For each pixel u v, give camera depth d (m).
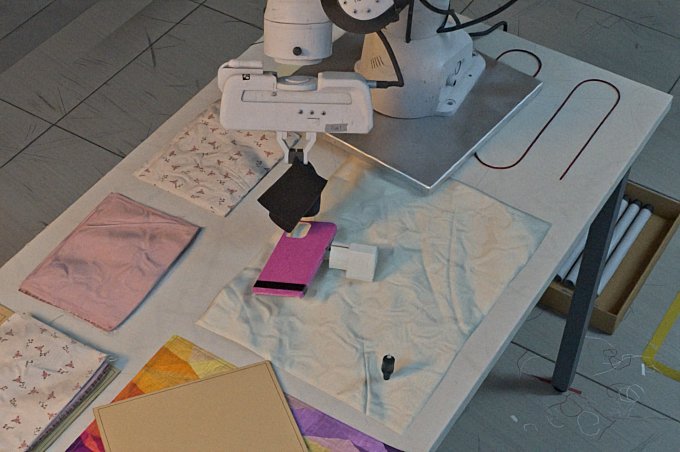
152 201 1.857
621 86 2.089
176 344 1.669
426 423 1.596
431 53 1.924
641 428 2.536
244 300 1.724
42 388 1.579
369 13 1.515
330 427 1.585
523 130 2.001
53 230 1.808
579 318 2.427
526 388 2.596
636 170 3.078
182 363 1.647
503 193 1.897
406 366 1.658
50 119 3.128
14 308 1.703
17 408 1.556
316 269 1.730
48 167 3.006
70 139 3.078
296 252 1.758
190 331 1.686
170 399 1.599
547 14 3.518
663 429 2.537
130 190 1.871
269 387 1.618
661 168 3.086
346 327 1.701
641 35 3.465
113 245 1.776
